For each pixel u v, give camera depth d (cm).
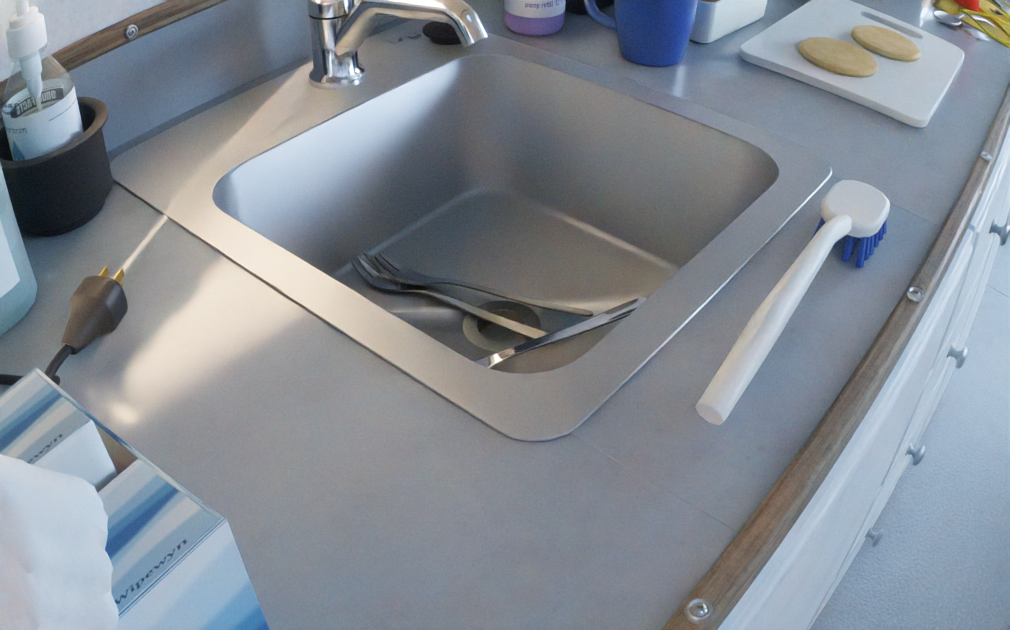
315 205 75.5
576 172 84.0
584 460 44.8
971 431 165.0
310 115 73.1
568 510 42.4
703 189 75.0
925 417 125.5
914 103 75.7
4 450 28.0
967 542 143.2
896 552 143.7
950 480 155.5
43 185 57.0
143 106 71.4
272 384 49.1
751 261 57.4
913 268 57.0
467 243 84.7
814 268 50.3
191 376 49.5
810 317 53.1
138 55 68.5
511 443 45.7
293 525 41.7
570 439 45.9
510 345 73.7
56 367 47.5
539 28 85.4
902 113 73.9
